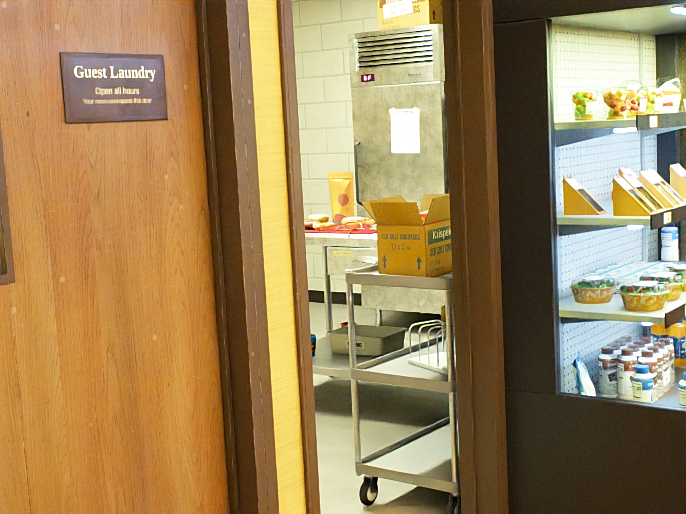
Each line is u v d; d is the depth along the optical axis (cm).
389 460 393.1
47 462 203.5
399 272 369.3
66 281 205.8
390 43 670.2
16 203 195.6
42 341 201.6
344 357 525.7
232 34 230.2
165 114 225.5
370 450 454.1
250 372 239.1
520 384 339.8
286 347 251.4
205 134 235.4
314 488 260.4
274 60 244.1
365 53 683.7
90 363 211.4
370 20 772.5
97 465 213.8
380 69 677.0
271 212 245.1
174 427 231.5
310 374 257.5
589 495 330.4
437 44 649.6
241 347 239.5
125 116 216.3
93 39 209.2
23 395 198.4
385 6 697.5
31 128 197.8
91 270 210.8
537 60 321.1
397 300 693.5
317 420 504.3
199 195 235.5
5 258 193.8
